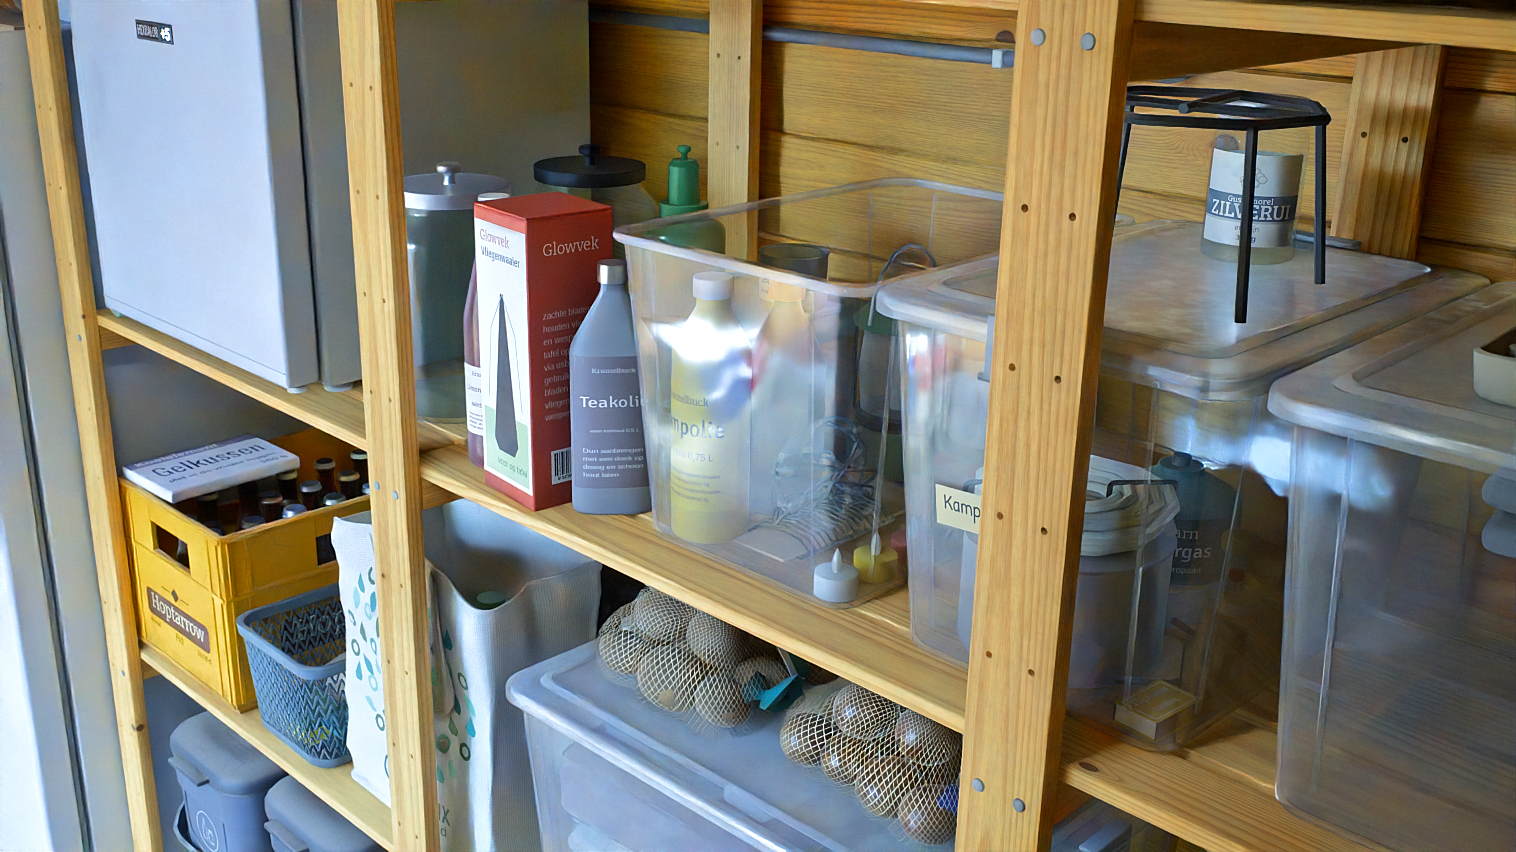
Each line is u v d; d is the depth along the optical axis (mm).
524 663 1614
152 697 2301
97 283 2085
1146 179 1442
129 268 1897
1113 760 1025
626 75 1929
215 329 1763
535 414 1383
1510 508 911
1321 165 1078
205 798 2150
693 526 1334
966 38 1554
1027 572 978
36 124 1977
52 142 1948
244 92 1591
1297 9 795
